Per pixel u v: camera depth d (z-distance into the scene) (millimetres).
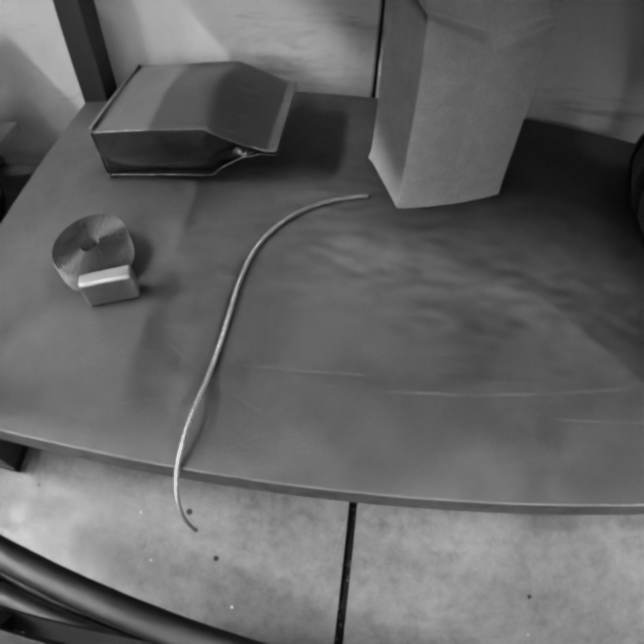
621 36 449
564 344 369
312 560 423
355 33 513
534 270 411
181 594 402
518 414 336
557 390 347
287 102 473
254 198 453
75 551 417
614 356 363
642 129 545
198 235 426
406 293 394
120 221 404
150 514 442
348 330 374
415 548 430
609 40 458
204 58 559
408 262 412
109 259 379
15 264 408
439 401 342
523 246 426
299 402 341
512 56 326
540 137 525
